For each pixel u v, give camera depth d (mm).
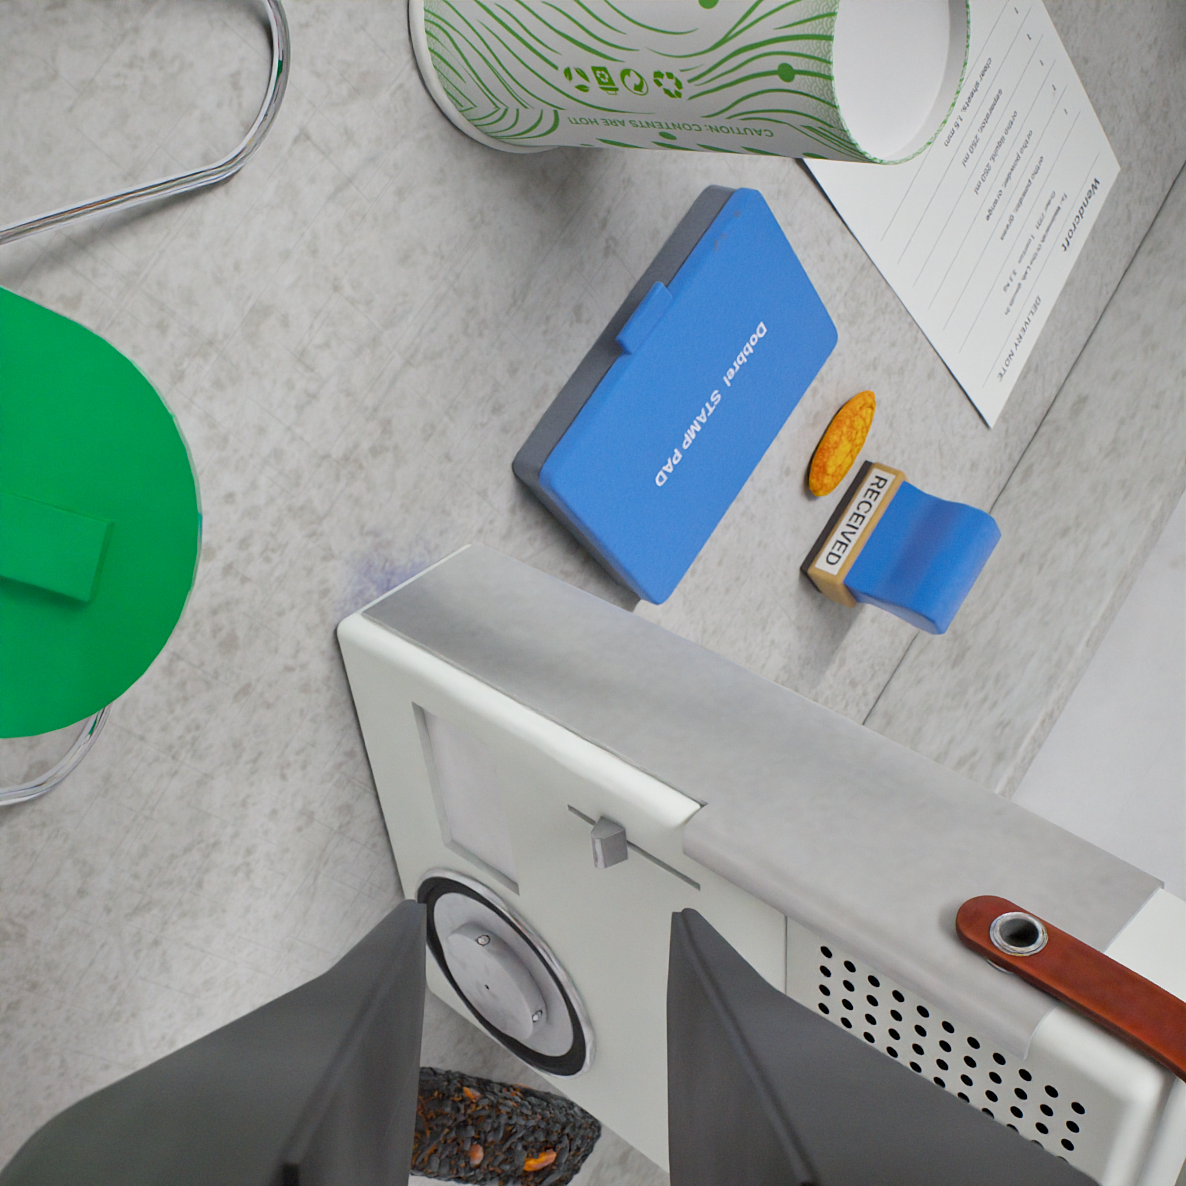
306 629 382
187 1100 109
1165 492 558
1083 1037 249
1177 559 577
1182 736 554
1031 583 581
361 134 321
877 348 494
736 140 287
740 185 411
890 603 502
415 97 325
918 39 271
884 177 452
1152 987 248
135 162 288
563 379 401
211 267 313
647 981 360
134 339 309
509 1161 534
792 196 428
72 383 137
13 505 139
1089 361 595
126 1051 409
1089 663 572
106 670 145
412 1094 156
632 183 383
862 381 497
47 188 279
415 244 346
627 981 369
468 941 416
